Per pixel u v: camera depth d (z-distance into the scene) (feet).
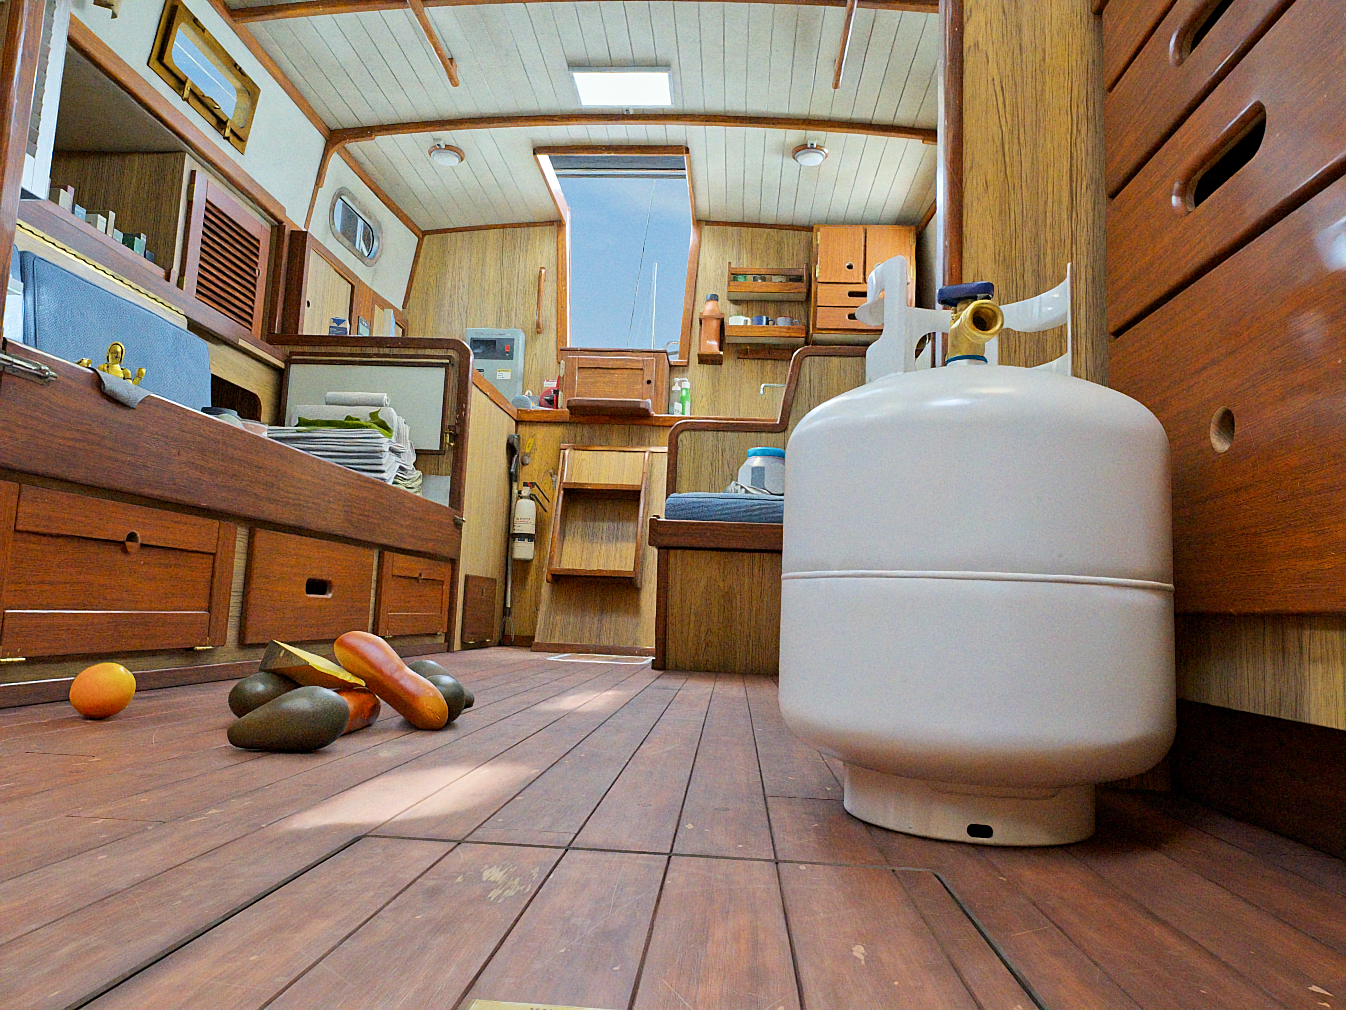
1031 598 2.038
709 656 8.285
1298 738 2.357
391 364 9.948
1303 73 2.070
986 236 3.301
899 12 8.709
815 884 1.796
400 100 10.592
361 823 2.123
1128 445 2.138
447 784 2.624
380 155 11.778
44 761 2.708
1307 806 2.311
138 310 7.010
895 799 2.272
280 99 10.040
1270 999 1.317
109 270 7.106
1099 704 2.031
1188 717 2.924
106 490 4.434
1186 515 2.537
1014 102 3.355
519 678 6.603
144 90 7.927
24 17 3.652
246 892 1.595
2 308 3.590
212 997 1.179
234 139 9.356
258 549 5.762
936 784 2.198
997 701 2.019
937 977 1.350
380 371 9.977
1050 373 2.259
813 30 9.115
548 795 2.530
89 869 1.687
